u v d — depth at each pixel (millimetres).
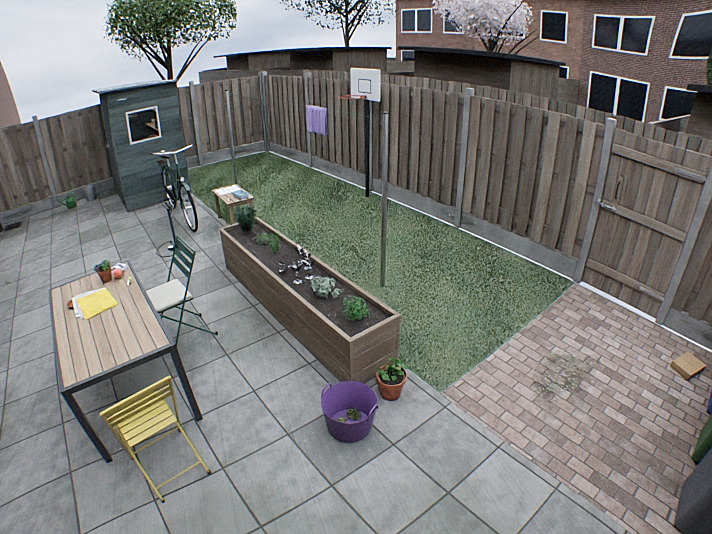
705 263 2930
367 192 6449
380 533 1972
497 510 2040
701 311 3032
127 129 5672
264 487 2241
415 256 4771
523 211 4545
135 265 4659
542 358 3194
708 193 2721
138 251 4985
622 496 1972
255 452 2476
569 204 4052
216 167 8239
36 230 5763
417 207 6001
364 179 6800
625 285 3707
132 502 2037
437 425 2666
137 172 6061
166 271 4529
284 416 2758
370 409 2707
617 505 1927
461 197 5232
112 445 2402
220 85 7991
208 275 4445
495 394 2886
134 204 6231
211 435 2577
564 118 3754
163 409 2207
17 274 4465
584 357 3154
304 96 7474
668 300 3295
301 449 2512
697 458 2071
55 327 2420
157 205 6436
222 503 2116
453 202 5440
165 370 3119
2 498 1968
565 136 3791
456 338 3478
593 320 3594
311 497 2192
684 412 2462
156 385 1853
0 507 1925
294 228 5486
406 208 6028
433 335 3508
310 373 3142
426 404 2840
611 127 3315
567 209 4091
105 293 2764
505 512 2020
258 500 2155
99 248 5088
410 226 5500
